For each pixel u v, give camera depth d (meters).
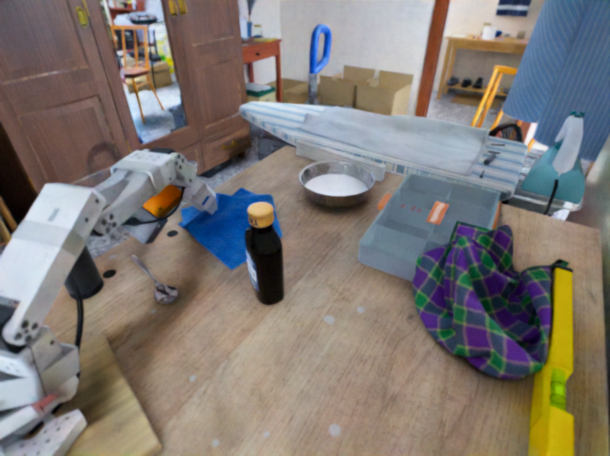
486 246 0.503
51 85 1.553
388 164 0.899
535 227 0.636
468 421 0.364
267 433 0.354
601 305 0.489
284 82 3.809
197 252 0.579
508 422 0.363
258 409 0.374
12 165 1.629
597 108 0.929
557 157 0.739
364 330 0.455
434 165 0.871
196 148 2.369
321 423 0.362
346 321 0.467
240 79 2.506
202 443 0.347
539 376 0.385
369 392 0.389
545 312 0.407
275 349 0.433
